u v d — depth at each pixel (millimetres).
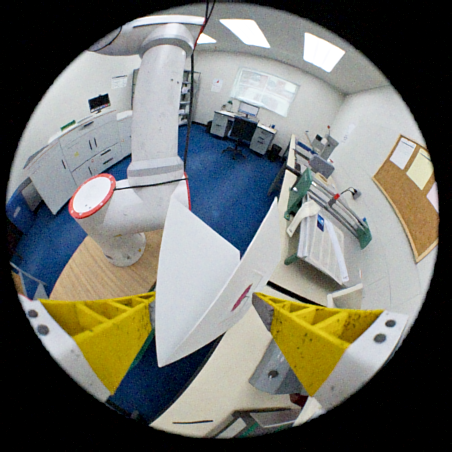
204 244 112
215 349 256
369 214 605
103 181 188
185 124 3511
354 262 404
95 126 955
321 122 2042
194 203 1665
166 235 73
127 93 1431
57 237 801
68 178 944
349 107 1044
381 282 299
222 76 2206
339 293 178
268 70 1673
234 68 1918
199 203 1684
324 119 1941
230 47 1253
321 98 1599
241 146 3142
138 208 201
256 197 2017
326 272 341
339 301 186
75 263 232
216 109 3065
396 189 320
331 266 358
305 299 402
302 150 1288
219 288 120
